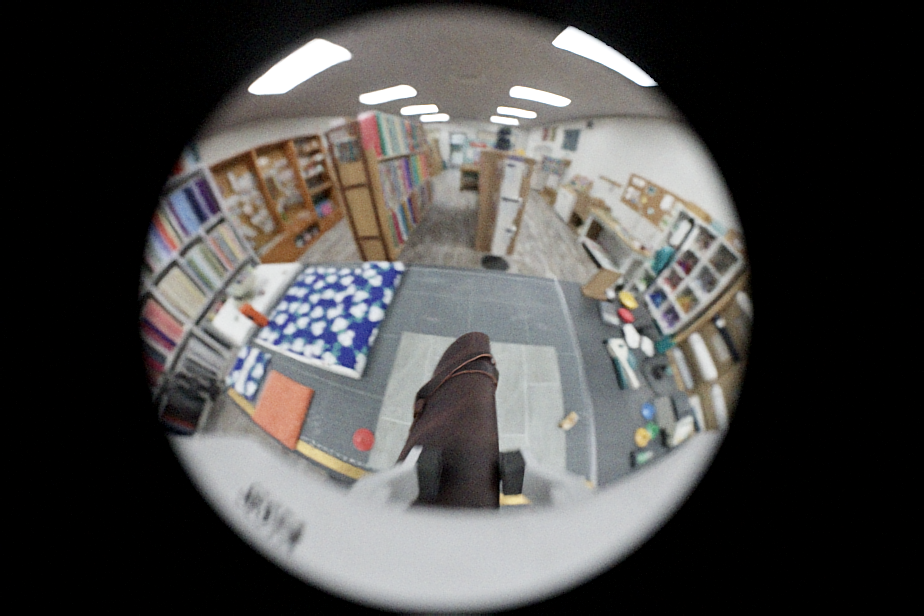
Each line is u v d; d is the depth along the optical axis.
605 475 0.281
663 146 0.740
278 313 0.711
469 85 1.862
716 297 0.523
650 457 0.246
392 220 2.241
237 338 0.567
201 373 0.869
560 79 0.967
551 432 0.408
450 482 0.059
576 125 2.567
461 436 0.086
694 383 0.689
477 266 2.351
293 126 1.770
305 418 0.426
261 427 0.368
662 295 1.252
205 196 0.681
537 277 0.844
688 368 0.811
